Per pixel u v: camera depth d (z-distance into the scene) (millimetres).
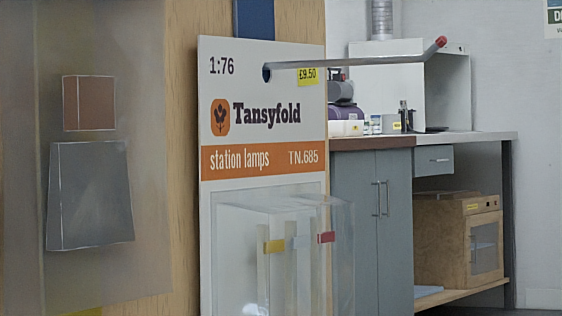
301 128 637
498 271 6541
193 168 569
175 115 558
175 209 557
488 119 6768
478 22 6777
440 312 6662
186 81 565
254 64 599
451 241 6220
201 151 563
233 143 585
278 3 633
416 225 6302
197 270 571
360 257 5041
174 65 558
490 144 6767
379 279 5182
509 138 6535
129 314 528
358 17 6541
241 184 591
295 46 632
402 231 5369
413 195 6378
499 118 6740
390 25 6556
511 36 6696
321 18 670
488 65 6759
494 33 6738
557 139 6598
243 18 601
